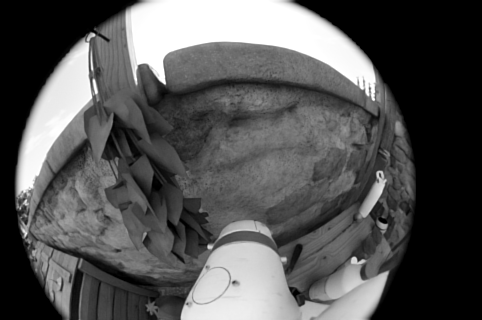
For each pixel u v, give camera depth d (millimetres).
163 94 147
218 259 85
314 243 356
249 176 271
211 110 179
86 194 213
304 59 85
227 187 269
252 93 153
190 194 280
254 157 249
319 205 461
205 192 270
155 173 112
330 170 284
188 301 57
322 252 314
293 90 149
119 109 63
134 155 104
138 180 98
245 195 302
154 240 130
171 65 94
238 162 246
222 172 261
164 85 157
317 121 207
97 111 57
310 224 527
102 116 63
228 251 89
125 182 107
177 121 183
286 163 269
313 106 185
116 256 476
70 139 103
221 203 298
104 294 343
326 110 178
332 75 91
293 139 231
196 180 266
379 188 198
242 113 181
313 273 271
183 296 854
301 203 344
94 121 61
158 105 154
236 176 263
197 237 160
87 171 187
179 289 914
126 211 115
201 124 193
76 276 431
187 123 189
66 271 196
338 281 122
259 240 98
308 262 311
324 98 167
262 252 82
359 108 144
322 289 166
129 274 701
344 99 128
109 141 82
